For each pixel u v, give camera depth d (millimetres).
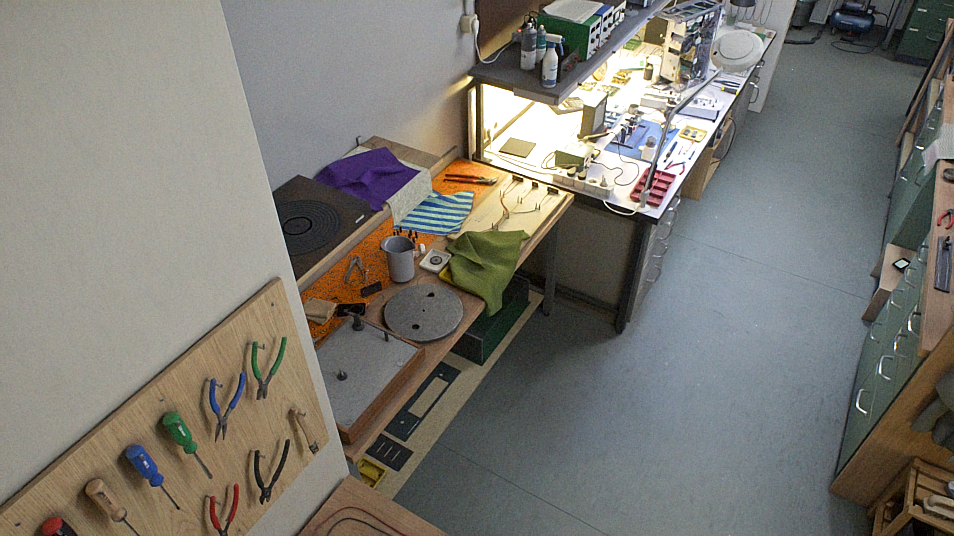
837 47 5957
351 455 1903
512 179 2937
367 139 2471
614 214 2865
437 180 2971
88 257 918
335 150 2328
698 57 3543
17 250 824
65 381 956
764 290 3526
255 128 1958
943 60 4176
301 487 1691
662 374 3105
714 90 3609
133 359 1056
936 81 4226
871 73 5539
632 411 2948
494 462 2765
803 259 3713
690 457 2763
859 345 3215
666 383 3064
